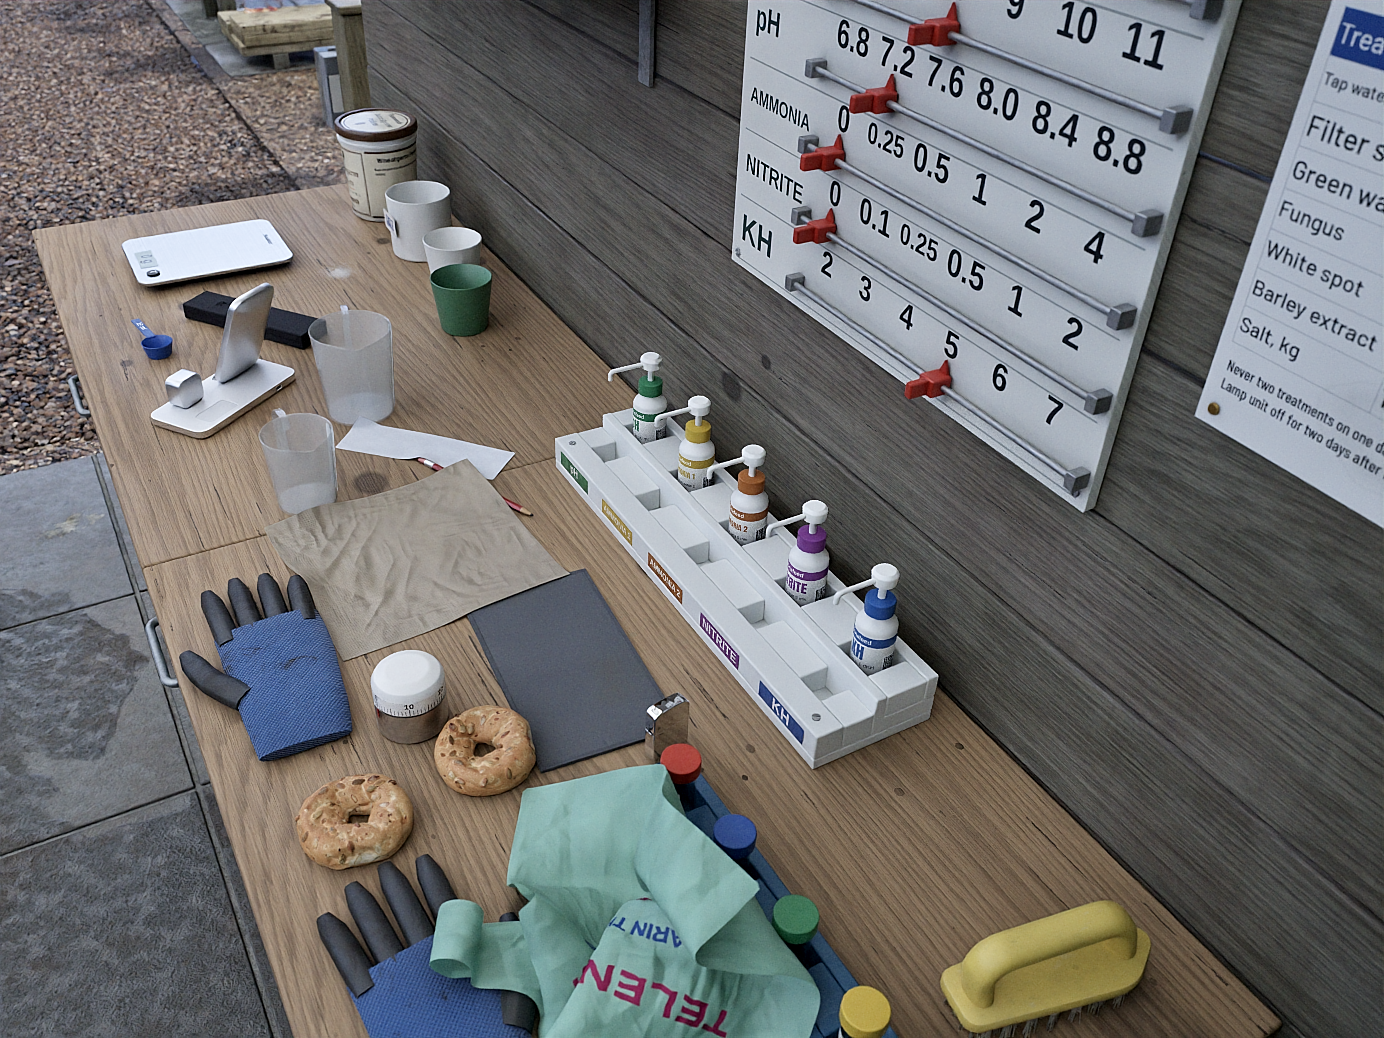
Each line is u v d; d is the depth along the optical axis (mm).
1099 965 846
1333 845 791
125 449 1386
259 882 915
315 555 1240
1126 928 824
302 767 1010
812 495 1246
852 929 903
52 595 2508
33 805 2062
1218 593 817
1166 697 887
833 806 999
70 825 2031
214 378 1501
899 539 1130
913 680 1048
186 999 1783
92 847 1997
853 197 1031
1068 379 867
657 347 1472
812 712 1031
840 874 943
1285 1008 863
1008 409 931
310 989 845
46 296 3610
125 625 2441
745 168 1168
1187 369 793
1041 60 811
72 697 2272
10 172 4392
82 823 2035
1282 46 675
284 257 1784
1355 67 639
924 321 992
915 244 976
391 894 892
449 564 1237
